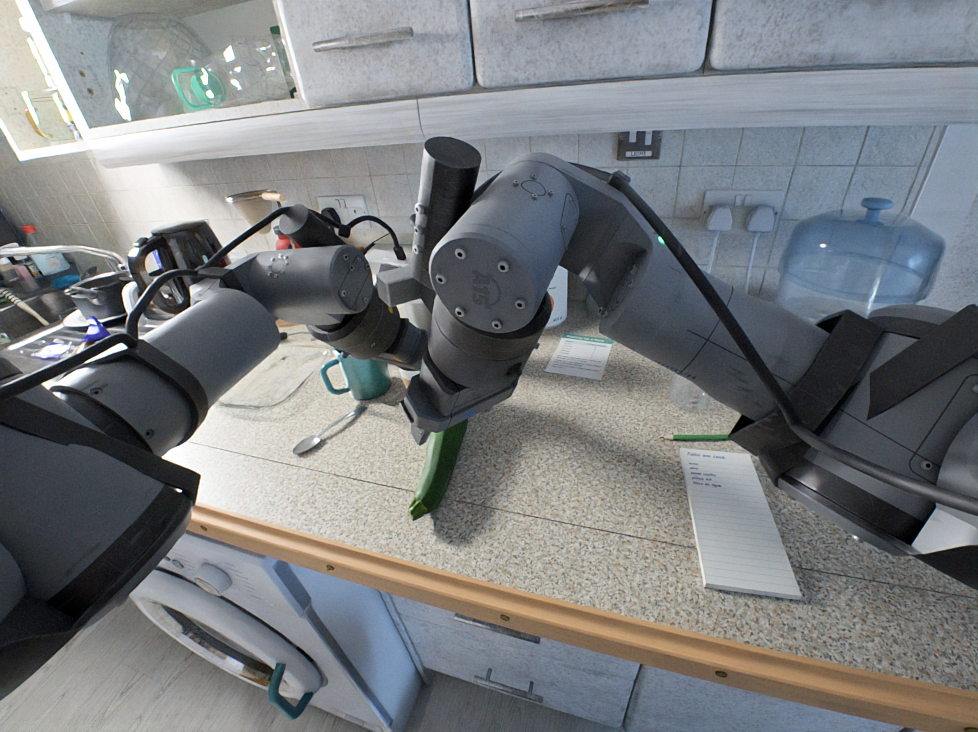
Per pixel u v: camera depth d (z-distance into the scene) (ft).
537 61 1.663
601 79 1.688
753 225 2.536
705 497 1.573
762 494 1.564
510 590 1.343
